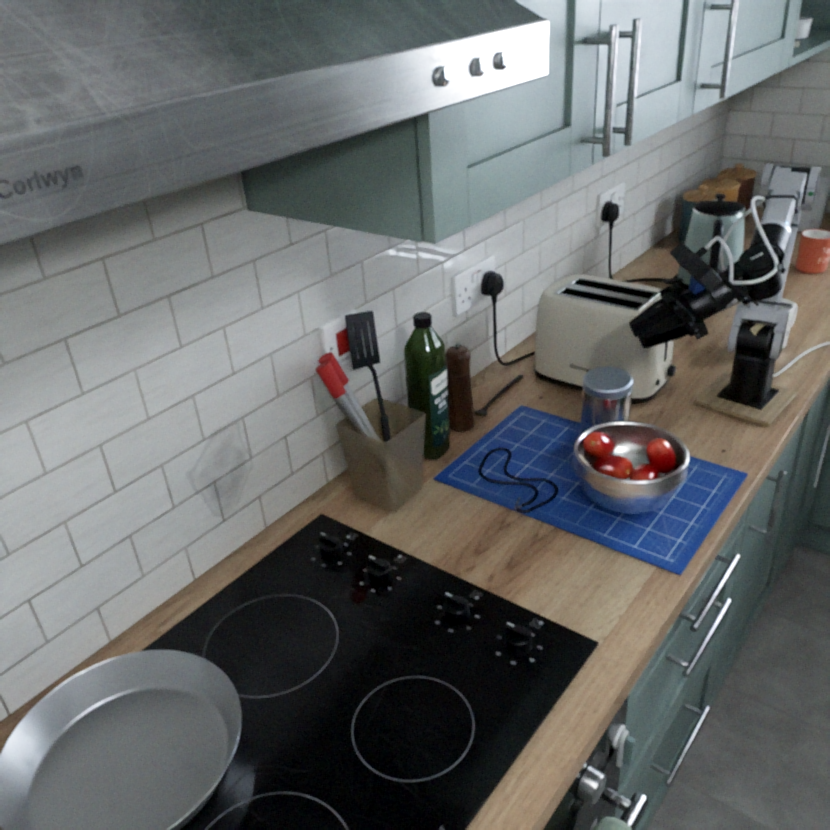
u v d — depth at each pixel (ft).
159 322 3.342
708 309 4.185
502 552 3.959
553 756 2.955
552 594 3.683
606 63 3.661
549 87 3.368
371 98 1.804
